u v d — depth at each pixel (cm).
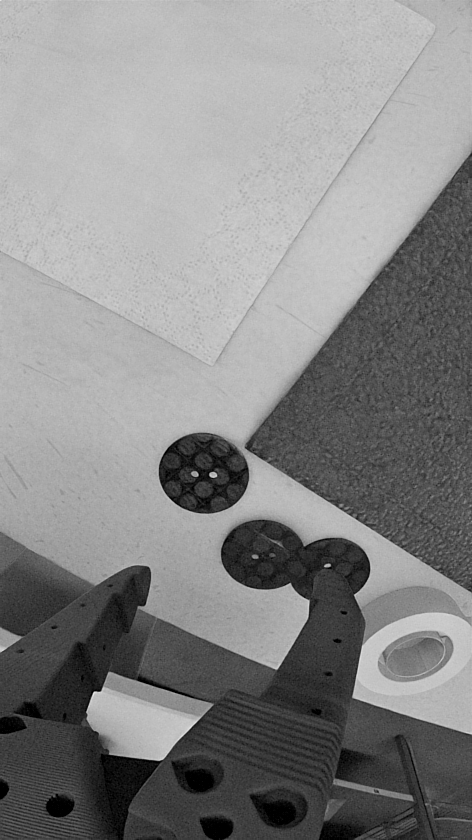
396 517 16.0
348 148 12.8
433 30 11.2
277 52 11.9
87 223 14.0
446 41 11.3
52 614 22.5
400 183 13.1
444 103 12.1
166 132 13.0
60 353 15.6
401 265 13.5
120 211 13.9
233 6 11.5
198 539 17.3
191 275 14.4
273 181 13.2
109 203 13.8
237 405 15.7
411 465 15.5
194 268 14.3
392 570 17.2
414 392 14.7
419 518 16.0
